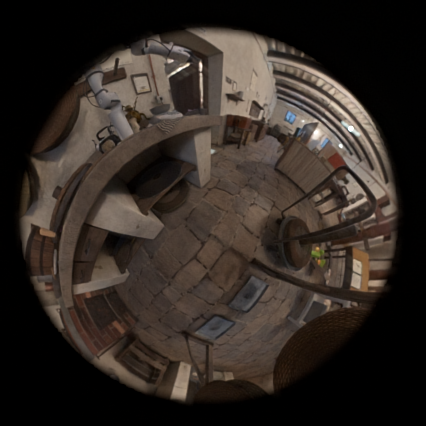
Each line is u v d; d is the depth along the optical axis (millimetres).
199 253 712
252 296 509
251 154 1484
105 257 387
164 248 722
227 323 376
